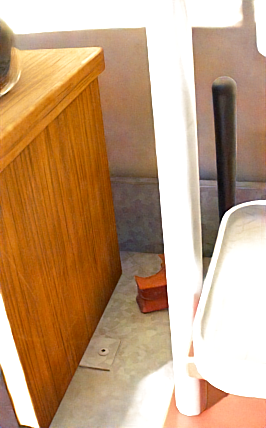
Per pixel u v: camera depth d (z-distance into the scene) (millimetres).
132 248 667
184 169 338
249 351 327
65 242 474
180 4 293
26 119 383
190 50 309
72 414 468
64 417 466
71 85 455
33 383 425
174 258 370
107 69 584
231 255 412
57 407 471
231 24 529
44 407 445
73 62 483
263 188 588
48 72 463
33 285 419
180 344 407
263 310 357
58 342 469
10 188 378
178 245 363
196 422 436
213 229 627
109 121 613
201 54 551
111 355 522
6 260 377
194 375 350
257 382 301
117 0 545
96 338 544
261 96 557
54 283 456
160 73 311
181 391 432
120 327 559
